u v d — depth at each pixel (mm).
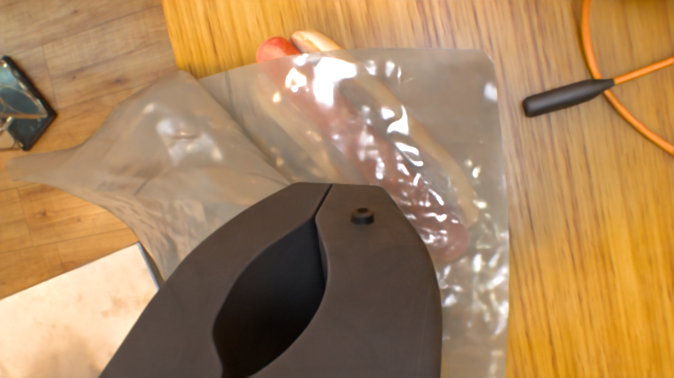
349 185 147
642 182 215
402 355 86
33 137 1300
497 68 223
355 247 113
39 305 398
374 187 145
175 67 1192
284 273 126
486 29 222
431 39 228
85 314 388
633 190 216
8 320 408
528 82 221
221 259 112
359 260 108
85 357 394
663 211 215
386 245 113
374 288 100
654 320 222
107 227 1303
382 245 113
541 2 215
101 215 1302
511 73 222
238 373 109
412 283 100
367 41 235
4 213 1380
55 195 1329
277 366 86
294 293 133
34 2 1260
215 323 97
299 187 147
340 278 103
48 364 404
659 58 207
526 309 235
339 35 238
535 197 227
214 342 93
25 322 404
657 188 214
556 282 230
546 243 229
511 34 219
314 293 142
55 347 400
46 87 1288
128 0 1197
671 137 210
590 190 221
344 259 109
